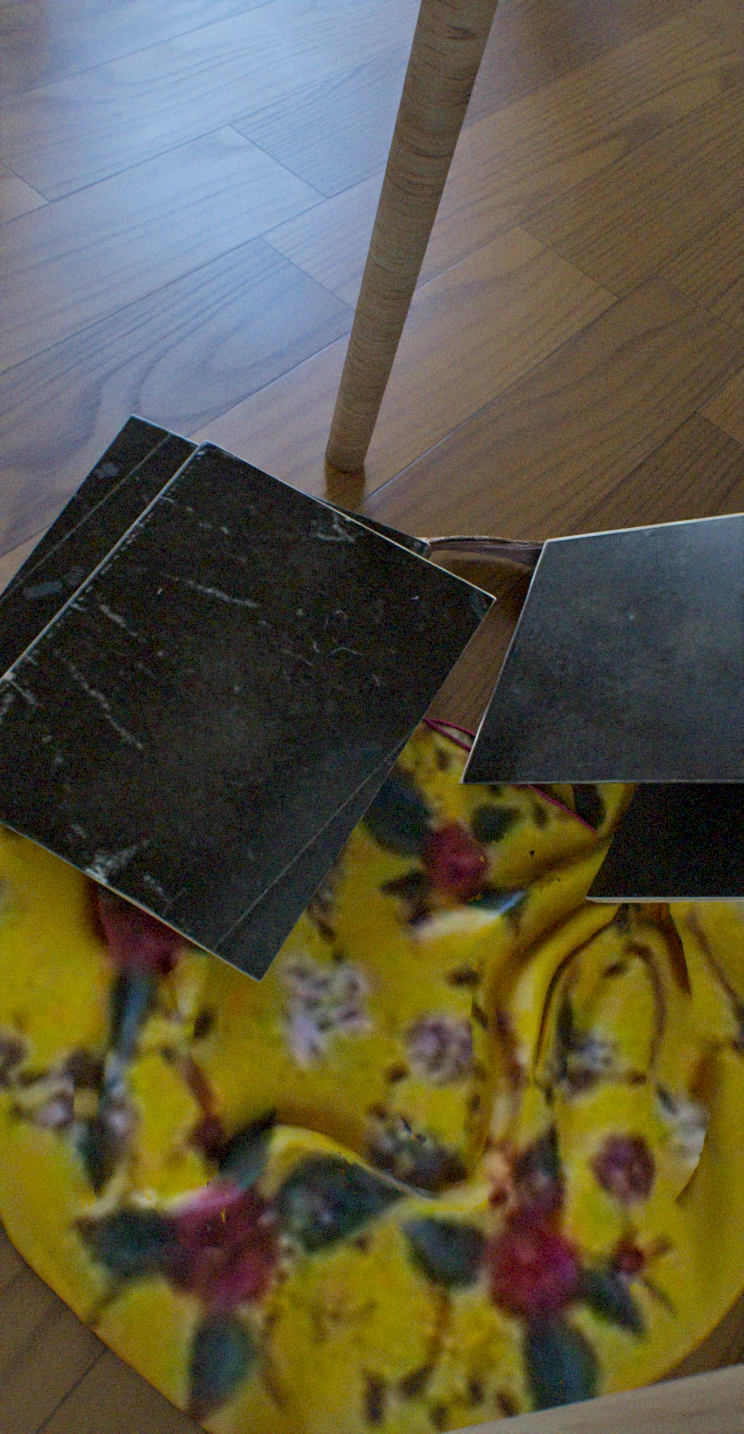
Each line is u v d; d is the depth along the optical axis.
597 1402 0.194
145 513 0.538
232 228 0.738
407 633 0.525
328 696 0.505
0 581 0.553
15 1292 0.399
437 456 0.672
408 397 0.693
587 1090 0.471
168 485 0.547
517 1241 0.432
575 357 0.753
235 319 0.693
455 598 0.537
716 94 0.996
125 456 0.557
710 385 0.772
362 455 0.639
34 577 0.520
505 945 0.496
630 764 0.488
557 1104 0.470
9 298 0.656
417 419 0.685
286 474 0.635
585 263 0.813
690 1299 0.444
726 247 0.869
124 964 0.455
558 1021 0.486
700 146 0.941
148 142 0.765
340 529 0.548
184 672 0.502
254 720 0.495
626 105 0.947
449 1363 0.407
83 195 0.720
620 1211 0.444
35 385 0.626
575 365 0.748
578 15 1.012
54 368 0.636
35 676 0.492
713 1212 0.468
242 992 0.457
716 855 0.478
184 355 0.666
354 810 0.481
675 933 0.518
